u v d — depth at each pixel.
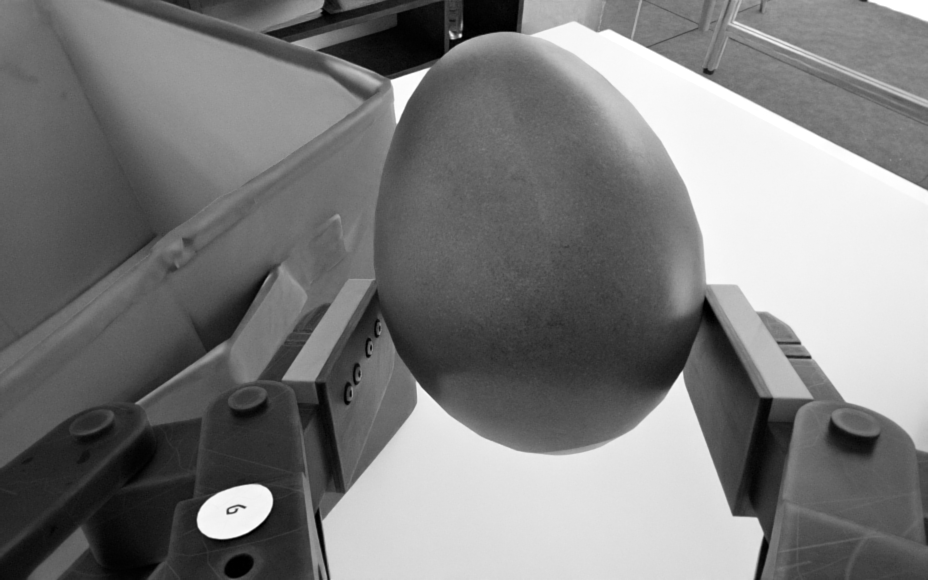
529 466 0.440
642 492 0.428
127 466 0.072
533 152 0.085
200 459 0.069
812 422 0.070
